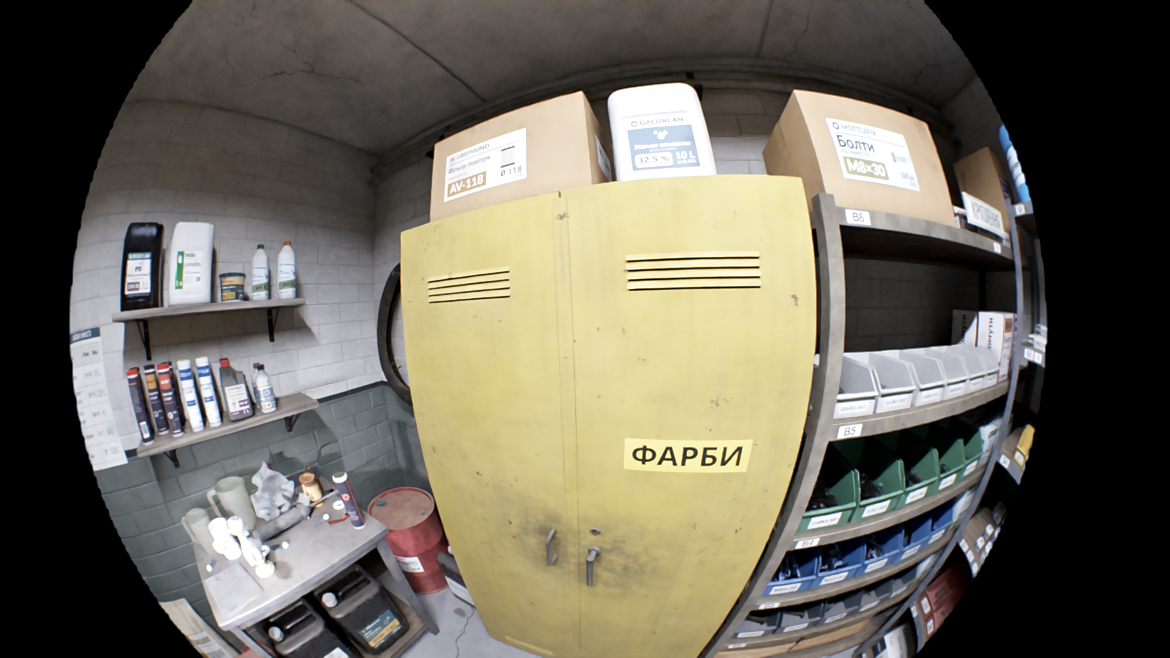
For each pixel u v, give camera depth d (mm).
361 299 1319
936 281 421
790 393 375
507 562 642
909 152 211
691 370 440
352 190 1191
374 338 1401
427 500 1302
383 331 1219
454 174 657
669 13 508
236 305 554
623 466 496
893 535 271
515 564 632
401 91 829
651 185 435
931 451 248
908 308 506
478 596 736
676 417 454
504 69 828
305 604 422
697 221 415
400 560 1016
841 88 481
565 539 560
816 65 495
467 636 802
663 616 480
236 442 597
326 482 918
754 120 676
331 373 1126
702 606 440
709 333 425
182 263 349
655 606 488
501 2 486
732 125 713
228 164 512
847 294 626
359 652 452
